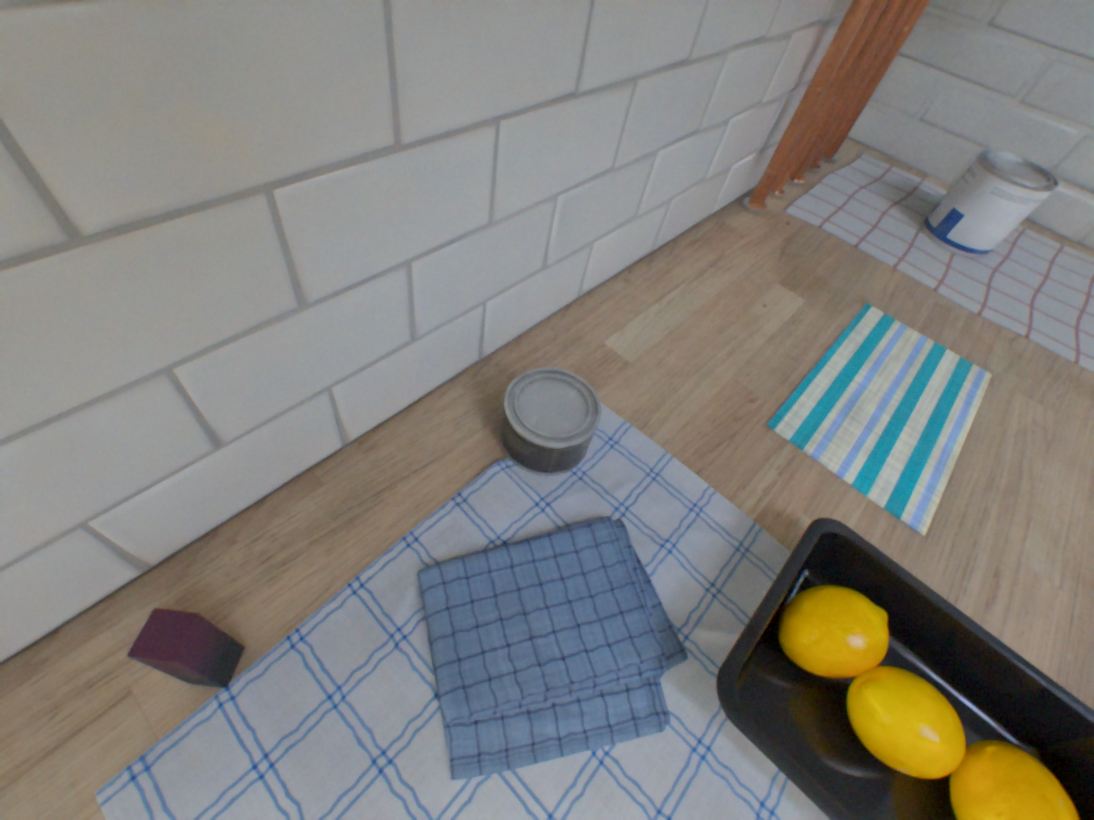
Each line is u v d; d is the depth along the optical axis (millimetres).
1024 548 451
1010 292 723
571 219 452
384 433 429
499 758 297
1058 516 480
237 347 276
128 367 238
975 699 356
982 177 709
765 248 702
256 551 354
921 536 443
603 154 424
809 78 679
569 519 402
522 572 361
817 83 623
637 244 602
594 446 451
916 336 622
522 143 342
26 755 272
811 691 348
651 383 510
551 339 528
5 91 155
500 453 433
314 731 296
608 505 416
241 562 348
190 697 298
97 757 276
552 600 354
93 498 269
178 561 343
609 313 568
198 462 309
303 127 229
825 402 527
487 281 415
